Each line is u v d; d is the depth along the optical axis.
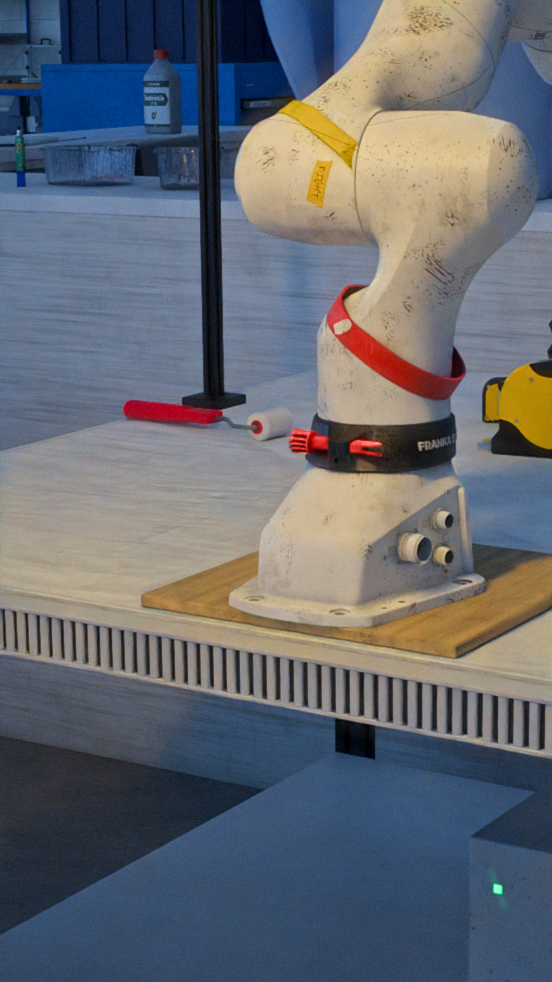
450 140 1.628
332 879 2.620
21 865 3.286
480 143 1.622
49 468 2.299
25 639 1.758
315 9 3.405
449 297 1.679
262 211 1.712
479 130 1.630
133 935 2.465
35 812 3.510
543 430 2.310
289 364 3.412
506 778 3.344
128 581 1.818
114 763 3.741
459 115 1.650
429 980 2.338
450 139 1.628
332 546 1.649
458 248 1.647
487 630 1.619
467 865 2.658
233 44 6.336
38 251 3.638
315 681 1.601
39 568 1.867
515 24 1.884
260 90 6.327
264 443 2.422
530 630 1.653
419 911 2.521
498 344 3.207
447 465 1.727
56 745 3.829
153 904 2.552
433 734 1.550
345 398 1.698
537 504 2.091
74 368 3.644
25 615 1.755
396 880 2.614
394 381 1.682
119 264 3.552
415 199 1.635
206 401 2.647
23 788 3.623
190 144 5.202
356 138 1.662
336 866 2.661
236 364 3.466
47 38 16.866
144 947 2.433
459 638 1.594
